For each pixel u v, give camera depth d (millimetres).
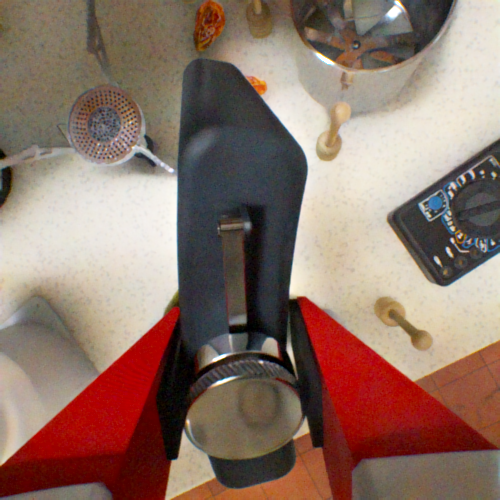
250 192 67
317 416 70
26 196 384
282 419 74
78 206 378
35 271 383
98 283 376
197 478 367
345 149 349
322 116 351
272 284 77
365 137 347
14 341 329
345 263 350
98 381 69
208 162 64
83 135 295
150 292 370
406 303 344
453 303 340
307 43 263
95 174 375
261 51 356
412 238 318
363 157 347
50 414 309
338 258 350
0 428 290
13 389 305
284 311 81
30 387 303
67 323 380
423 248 317
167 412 69
